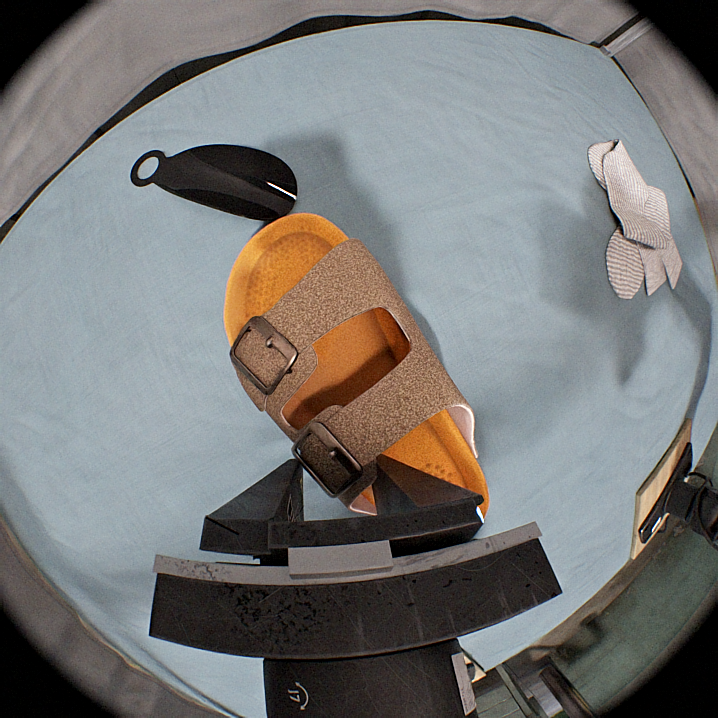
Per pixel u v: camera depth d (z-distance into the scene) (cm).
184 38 14.0
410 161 21.2
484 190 22.2
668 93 19.5
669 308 27.5
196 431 20.3
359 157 20.6
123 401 19.2
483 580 5.3
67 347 18.0
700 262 29.7
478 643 26.6
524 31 22.0
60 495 18.2
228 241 19.8
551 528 25.9
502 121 22.1
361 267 16.0
